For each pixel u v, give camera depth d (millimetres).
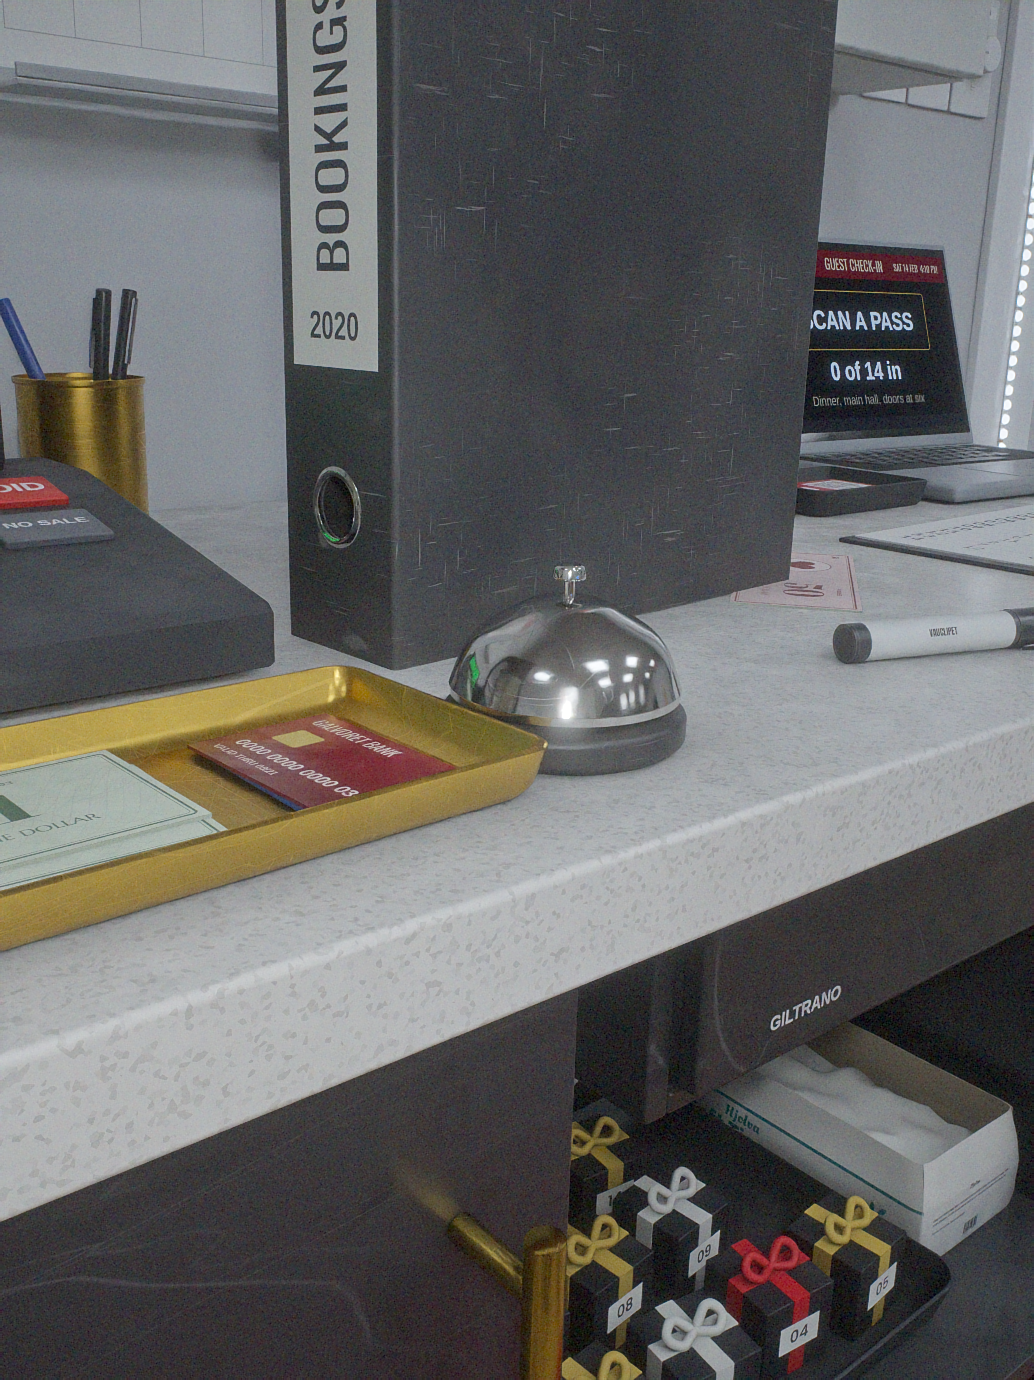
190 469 925
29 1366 306
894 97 1304
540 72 523
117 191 848
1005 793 501
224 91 827
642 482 624
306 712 467
